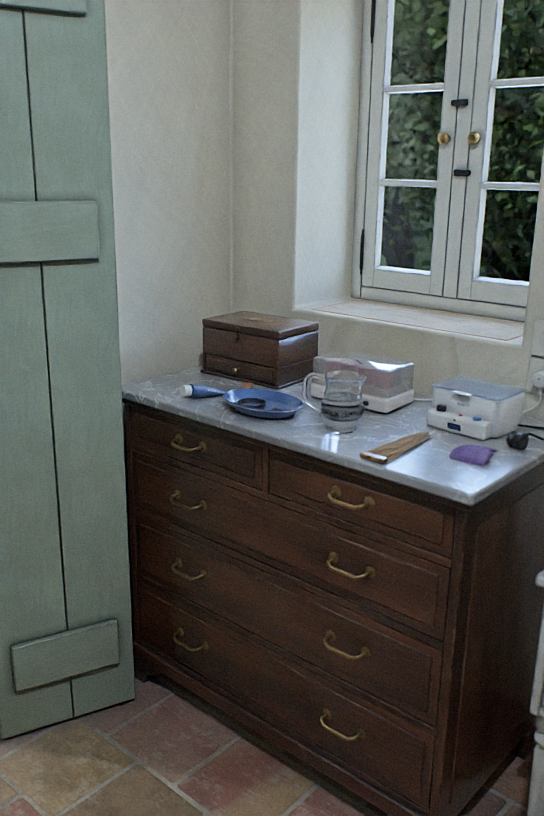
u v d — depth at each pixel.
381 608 1.655
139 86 2.046
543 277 1.798
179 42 2.113
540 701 1.471
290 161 2.200
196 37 2.152
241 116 2.282
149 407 2.003
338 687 1.790
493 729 1.813
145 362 2.255
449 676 1.572
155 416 2.019
